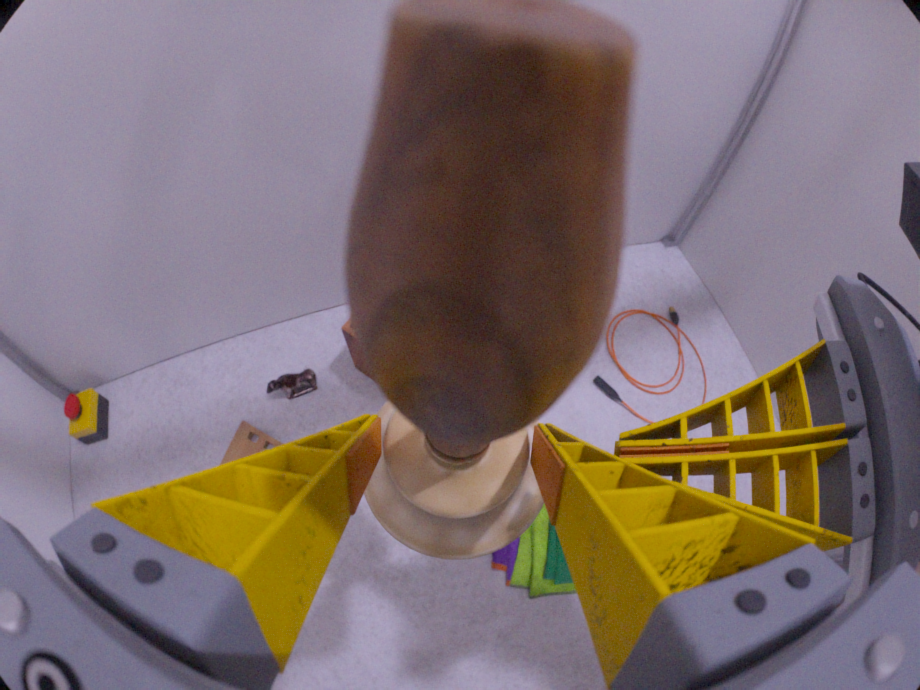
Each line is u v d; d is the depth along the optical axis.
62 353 0.304
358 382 0.466
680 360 0.529
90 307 0.289
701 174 0.498
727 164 0.459
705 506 0.053
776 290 0.454
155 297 0.345
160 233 0.282
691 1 0.199
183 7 0.108
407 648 0.320
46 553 0.180
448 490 0.099
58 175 0.142
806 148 0.296
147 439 0.386
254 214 0.328
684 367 0.523
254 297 0.432
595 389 0.492
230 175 0.275
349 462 0.076
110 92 0.126
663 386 0.504
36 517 0.192
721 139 0.424
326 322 0.502
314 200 0.348
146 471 0.365
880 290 0.083
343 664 0.299
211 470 0.055
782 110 0.303
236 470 0.060
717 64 0.286
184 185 0.255
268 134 0.259
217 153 0.248
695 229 0.598
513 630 0.340
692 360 0.531
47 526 0.211
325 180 0.332
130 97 0.146
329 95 0.251
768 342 0.495
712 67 0.292
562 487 0.077
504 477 0.103
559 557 0.359
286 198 0.330
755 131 0.376
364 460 0.089
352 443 0.082
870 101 0.129
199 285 0.370
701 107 0.359
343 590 0.346
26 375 0.251
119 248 0.261
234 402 0.433
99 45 0.078
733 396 0.089
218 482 0.056
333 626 0.322
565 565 0.356
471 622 0.342
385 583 0.356
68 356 0.316
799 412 0.078
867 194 0.218
